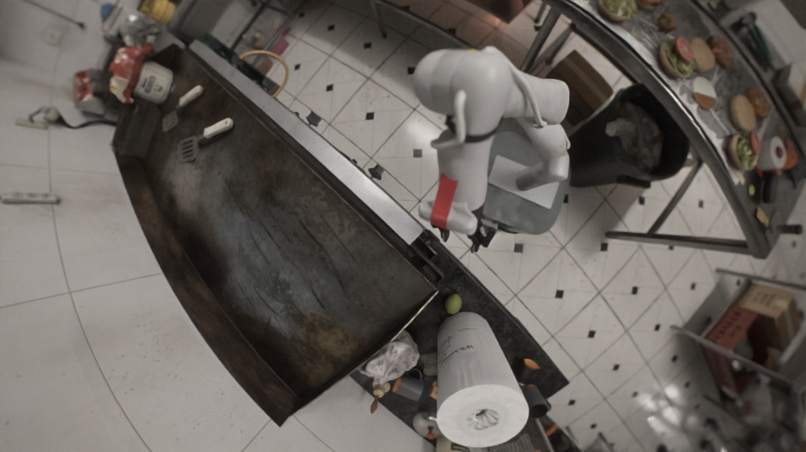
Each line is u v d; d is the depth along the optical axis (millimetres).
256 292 614
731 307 599
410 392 734
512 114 239
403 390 739
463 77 152
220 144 594
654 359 980
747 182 227
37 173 326
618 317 1058
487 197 960
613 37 307
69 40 467
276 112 582
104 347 317
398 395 840
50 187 357
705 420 793
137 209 628
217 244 641
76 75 563
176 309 549
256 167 562
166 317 505
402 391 740
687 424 862
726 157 247
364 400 829
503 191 937
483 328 609
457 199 288
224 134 586
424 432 770
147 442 267
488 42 1071
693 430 835
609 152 628
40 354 191
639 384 1023
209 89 591
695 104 259
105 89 626
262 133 545
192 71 613
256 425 480
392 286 499
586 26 339
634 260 997
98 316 344
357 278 519
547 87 242
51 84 465
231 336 628
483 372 400
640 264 985
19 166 272
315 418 623
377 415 804
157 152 715
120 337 364
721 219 729
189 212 672
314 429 587
